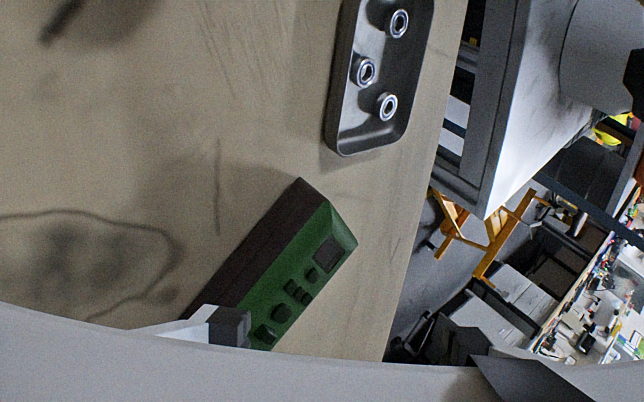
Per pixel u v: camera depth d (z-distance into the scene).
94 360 0.065
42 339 0.068
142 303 0.216
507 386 0.055
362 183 0.292
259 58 0.194
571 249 4.034
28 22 0.124
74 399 0.053
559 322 3.990
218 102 0.191
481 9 1.439
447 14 0.267
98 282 0.192
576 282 3.564
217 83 0.186
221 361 0.070
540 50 0.431
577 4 0.448
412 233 0.377
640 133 0.986
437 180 0.586
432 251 2.773
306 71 0.215
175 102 0.177
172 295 0.227
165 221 0.202
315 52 0.213
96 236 0.181
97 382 0.058
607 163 2.966
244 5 0.176
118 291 0.202
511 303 3.396
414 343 3.459
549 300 3.425
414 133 0.305
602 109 0.493
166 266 0.215
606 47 0.432
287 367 0.070
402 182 0.326
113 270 0.195
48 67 0.136
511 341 3.150
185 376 0.064
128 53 0.154
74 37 0.138
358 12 0.200
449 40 0.281
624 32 0.415
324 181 0.265
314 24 0.204
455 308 3.471
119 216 0.184
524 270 4.850
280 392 0.062
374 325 0.419
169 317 0.233
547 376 0.061
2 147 0.137
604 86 0.459
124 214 0.185
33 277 0.167
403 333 3.160
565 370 0.069
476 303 3.462
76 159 0.159
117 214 0.183
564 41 0.469
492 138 0.480
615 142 4.031
